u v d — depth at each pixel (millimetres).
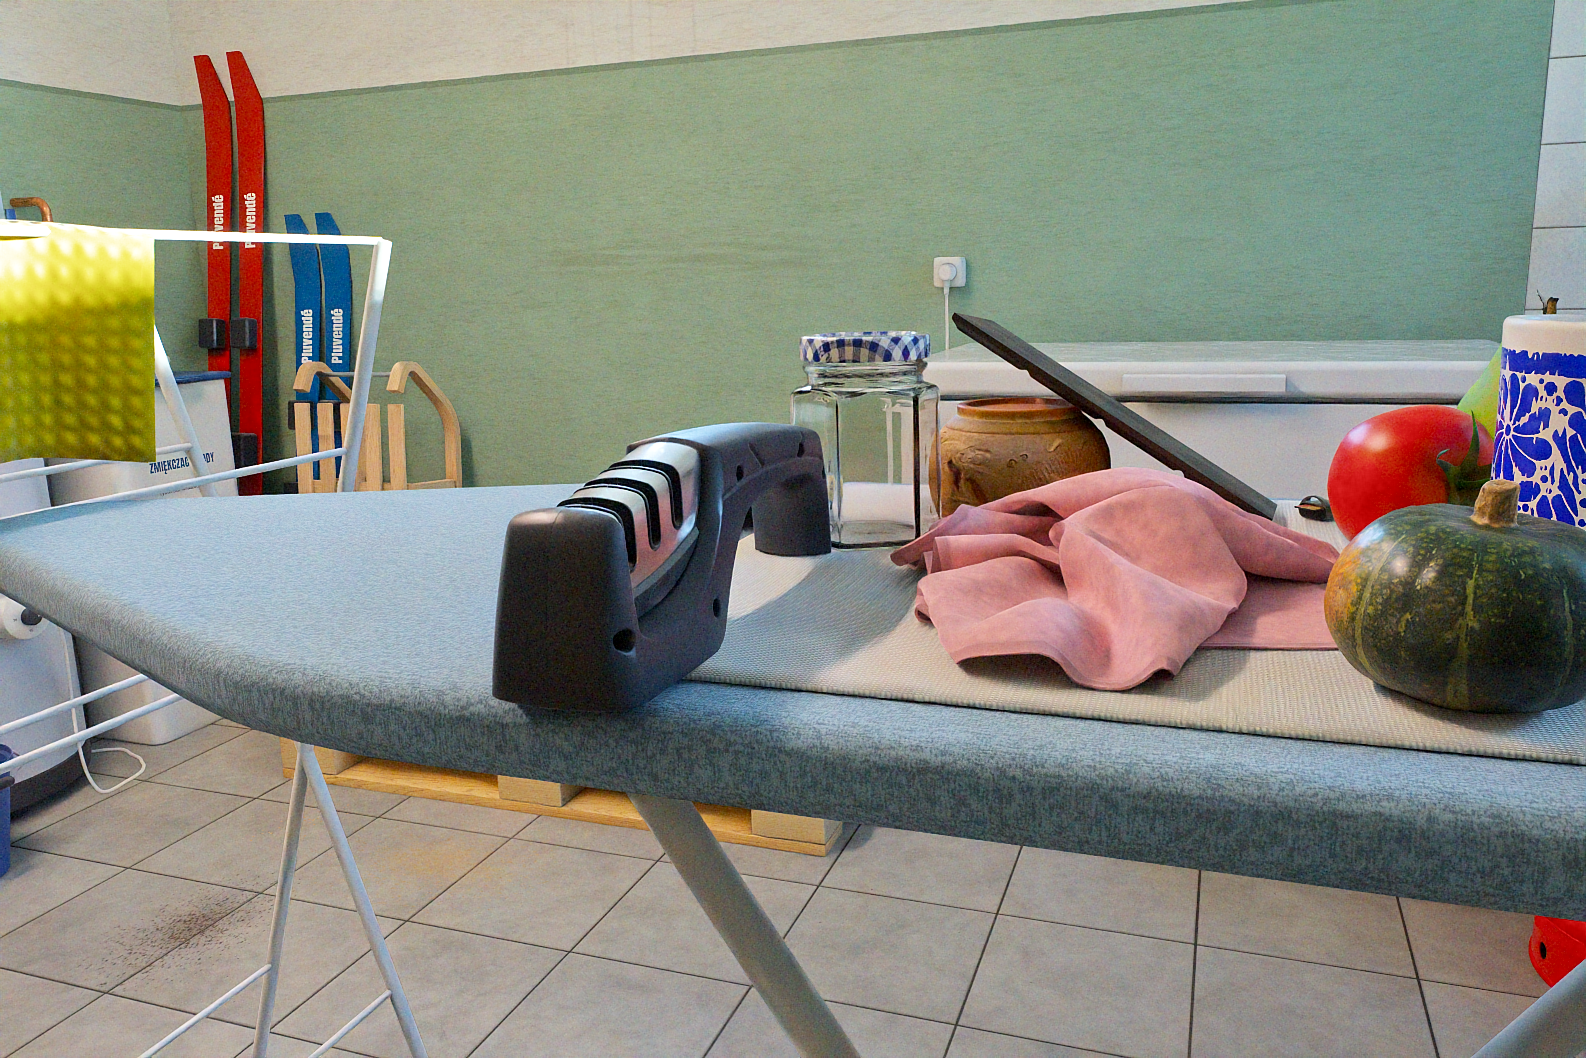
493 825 2238
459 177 2965
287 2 3031
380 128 3014
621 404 2940
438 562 523
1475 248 2252
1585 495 369
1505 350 396
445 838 2190
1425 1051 1526
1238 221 2382
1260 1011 1617
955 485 552
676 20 2693
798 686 348
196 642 422
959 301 2604
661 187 2787
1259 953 1754
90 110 2961
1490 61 2184
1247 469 1875
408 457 3191
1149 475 455
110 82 3010
